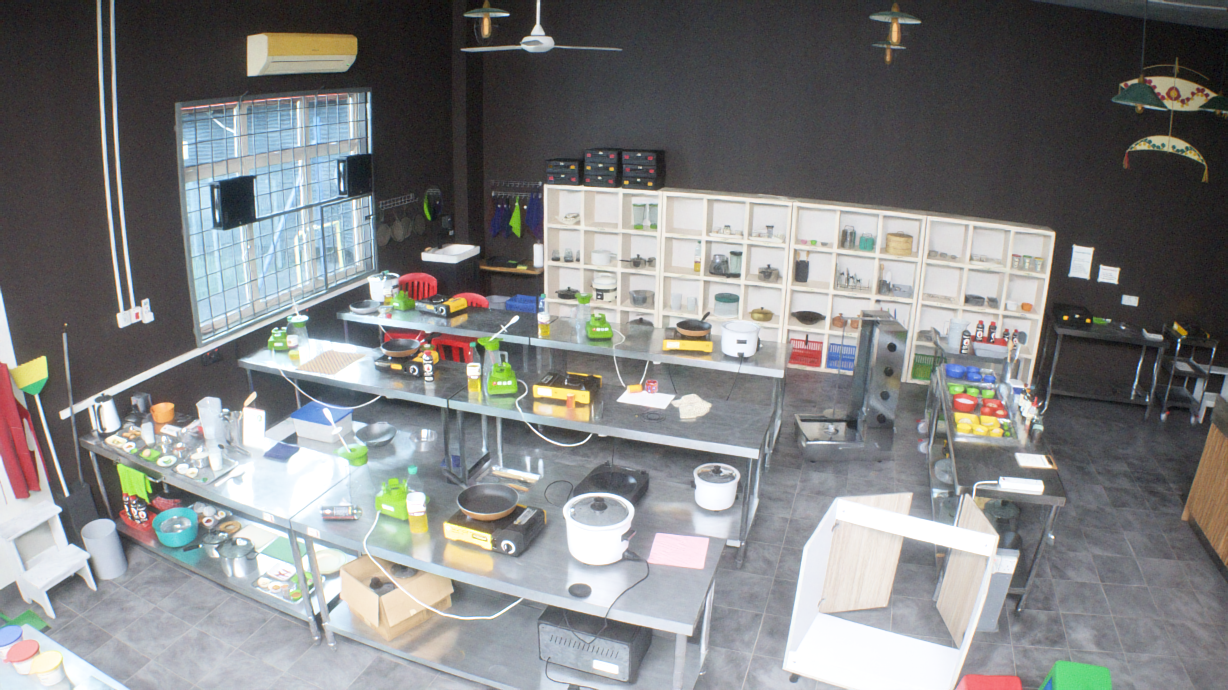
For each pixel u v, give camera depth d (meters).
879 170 6.895
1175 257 6.114
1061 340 6.240
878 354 5.242
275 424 5.434
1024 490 3.488
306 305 5.897
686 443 4.090
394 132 6.776
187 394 4.751
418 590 3.351
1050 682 2.602
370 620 3.252
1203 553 4.040
